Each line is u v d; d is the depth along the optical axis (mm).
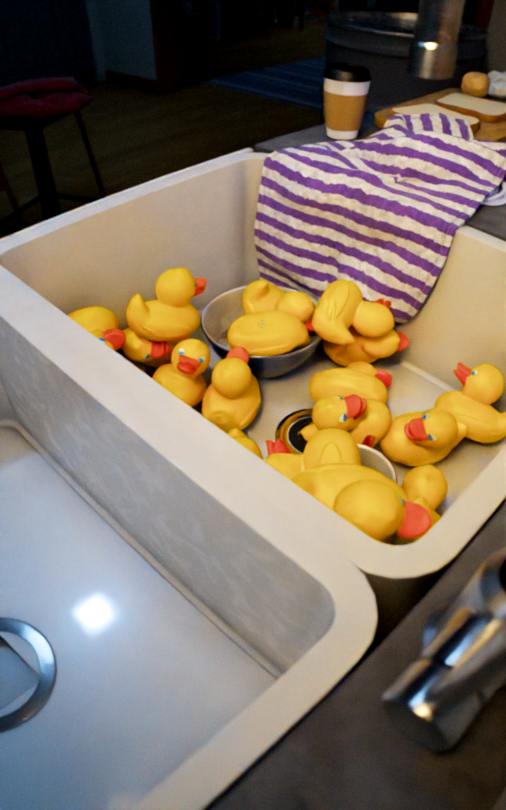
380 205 635
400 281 663
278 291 724
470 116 796
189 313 658
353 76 692
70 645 481
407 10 4904
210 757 236
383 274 672
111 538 563
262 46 5366
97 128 3423
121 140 3236
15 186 2787
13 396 613
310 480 388
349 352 710
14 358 519
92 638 486
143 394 408
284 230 757
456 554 315
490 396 615
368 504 339
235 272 844
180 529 431
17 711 433
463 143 637
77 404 447
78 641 484
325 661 271
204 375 736
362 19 2116
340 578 305
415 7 4958
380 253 674
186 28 3868
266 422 678
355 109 729
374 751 234
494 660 133
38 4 3564
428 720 188
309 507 339
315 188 686
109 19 3906
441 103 844
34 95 1699
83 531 568
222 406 637
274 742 242
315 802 219
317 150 706
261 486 350
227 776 230
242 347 640
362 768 229
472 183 633
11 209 2587
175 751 416
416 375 736
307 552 317
